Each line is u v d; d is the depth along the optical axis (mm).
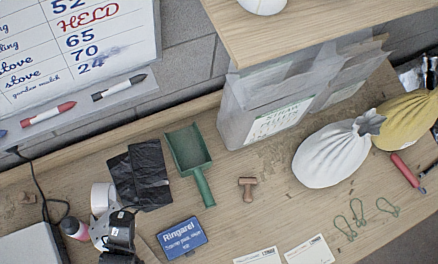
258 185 1216
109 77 845
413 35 1661
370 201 1227
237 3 673
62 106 803
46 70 722
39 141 1071
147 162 1197
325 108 1337
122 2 651
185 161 1221
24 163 1152
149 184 1169
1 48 604
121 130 1148
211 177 1213
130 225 806
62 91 815
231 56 642
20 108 794
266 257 1134
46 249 944
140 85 855
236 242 1145
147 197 1149
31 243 945
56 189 1152
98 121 1129
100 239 884
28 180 1153
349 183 1244
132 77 843
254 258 1130
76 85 820
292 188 1222
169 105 1247
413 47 1838
